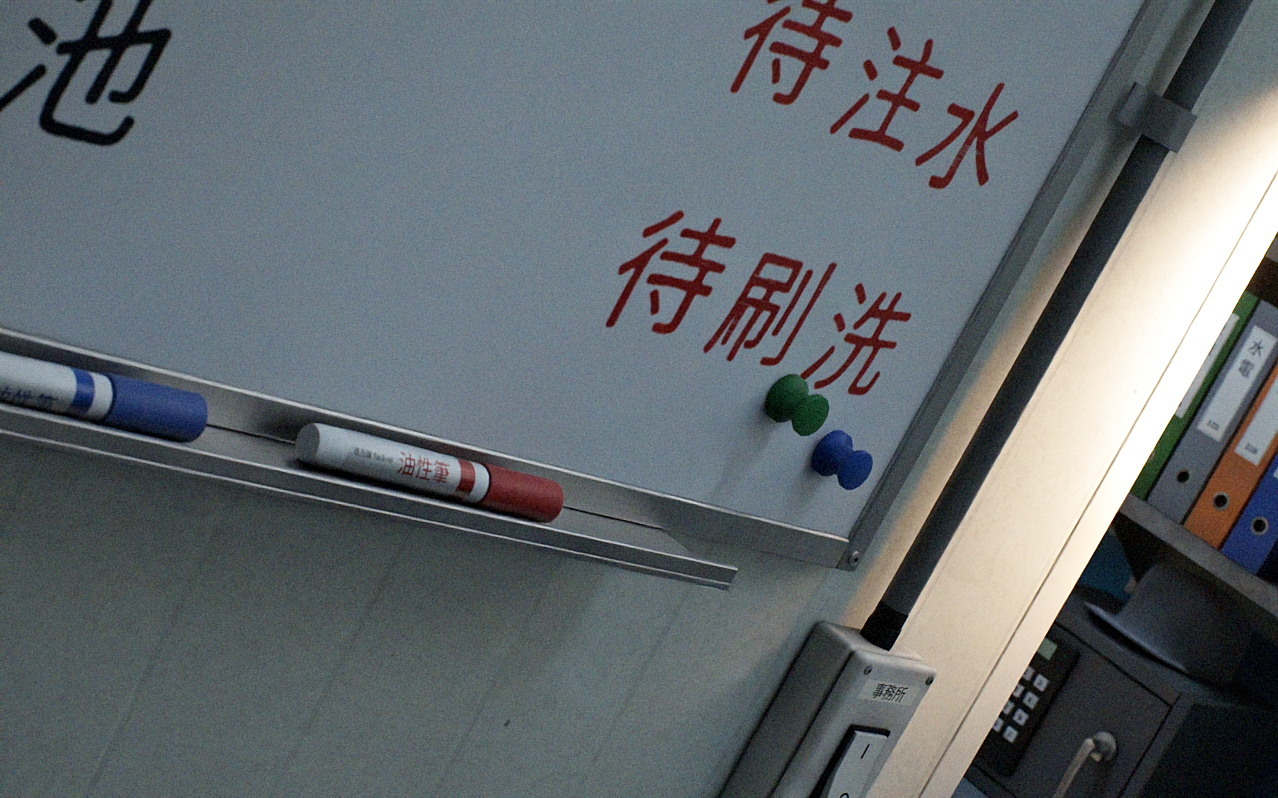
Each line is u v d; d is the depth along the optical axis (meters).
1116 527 3.285
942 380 1.210
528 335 1.004
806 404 1.115
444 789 1.135
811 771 1.261
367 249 0.923
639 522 1.106
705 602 1.198
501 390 1.009
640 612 1.167
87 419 0.833
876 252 1.130
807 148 1.062
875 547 1.273
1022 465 1.330
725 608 1.212
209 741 1.015
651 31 0.965
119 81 0.813
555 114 0.953
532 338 1.006
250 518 0.969
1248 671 3.275
